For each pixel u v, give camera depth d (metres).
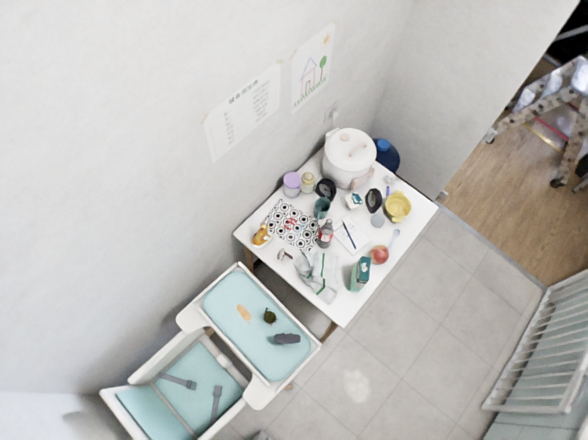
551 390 1.584
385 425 1.934
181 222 1.214
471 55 1.520
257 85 1.046
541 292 2.271
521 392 1.819
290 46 1.044
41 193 0.676
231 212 1.486
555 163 2.704
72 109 0.619
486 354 2.104
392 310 2.200
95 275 1.001
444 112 1.856
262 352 1.367
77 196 0.764
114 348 1.404
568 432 1.268
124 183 0.866
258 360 1.354
